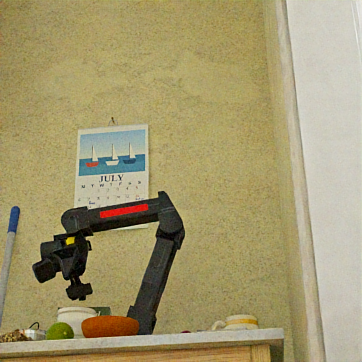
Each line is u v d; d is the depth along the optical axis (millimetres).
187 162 2225
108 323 1425
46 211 2210
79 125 2335
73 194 2224
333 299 930
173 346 1358
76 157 2283
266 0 2034
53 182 2252
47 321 2051
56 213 2202
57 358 1397
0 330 2056
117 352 1388
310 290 949
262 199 2138
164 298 2038
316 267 952
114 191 2199
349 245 959
